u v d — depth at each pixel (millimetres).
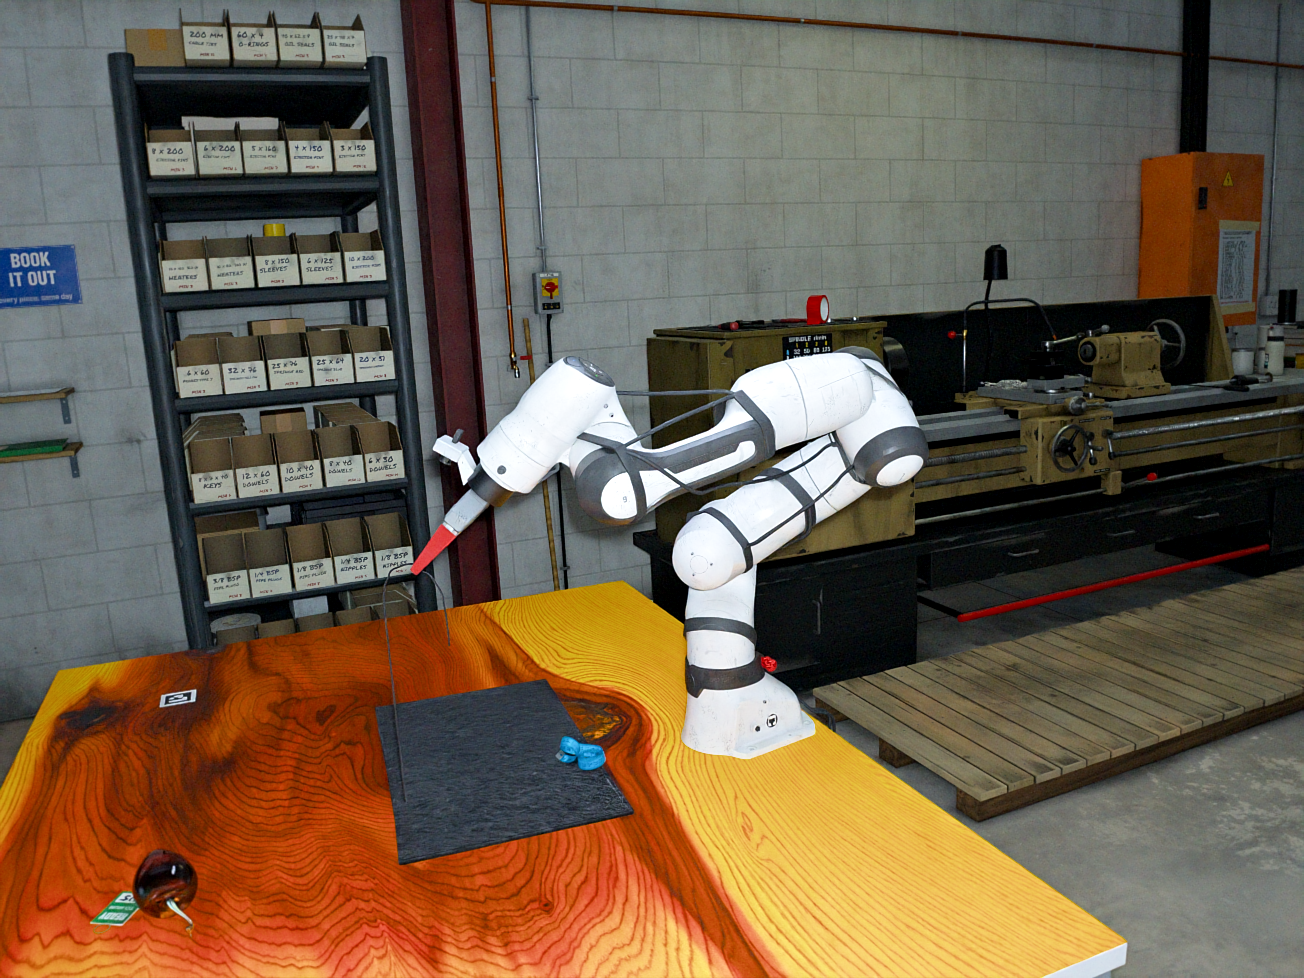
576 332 4274
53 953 1149
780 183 4540
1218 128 5603
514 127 4019
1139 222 5470
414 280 3966
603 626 2216
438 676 1972
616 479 1180
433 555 1291
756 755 1574
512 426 1233
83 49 3371
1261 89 5697
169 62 2796
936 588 3698
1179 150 5505
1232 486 4266
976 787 2675
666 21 4195
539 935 1159
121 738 1743
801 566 3421
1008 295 5179
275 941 1165
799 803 1426
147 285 2701
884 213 4790
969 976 1049
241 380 2780
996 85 4928
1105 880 2376
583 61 4084
